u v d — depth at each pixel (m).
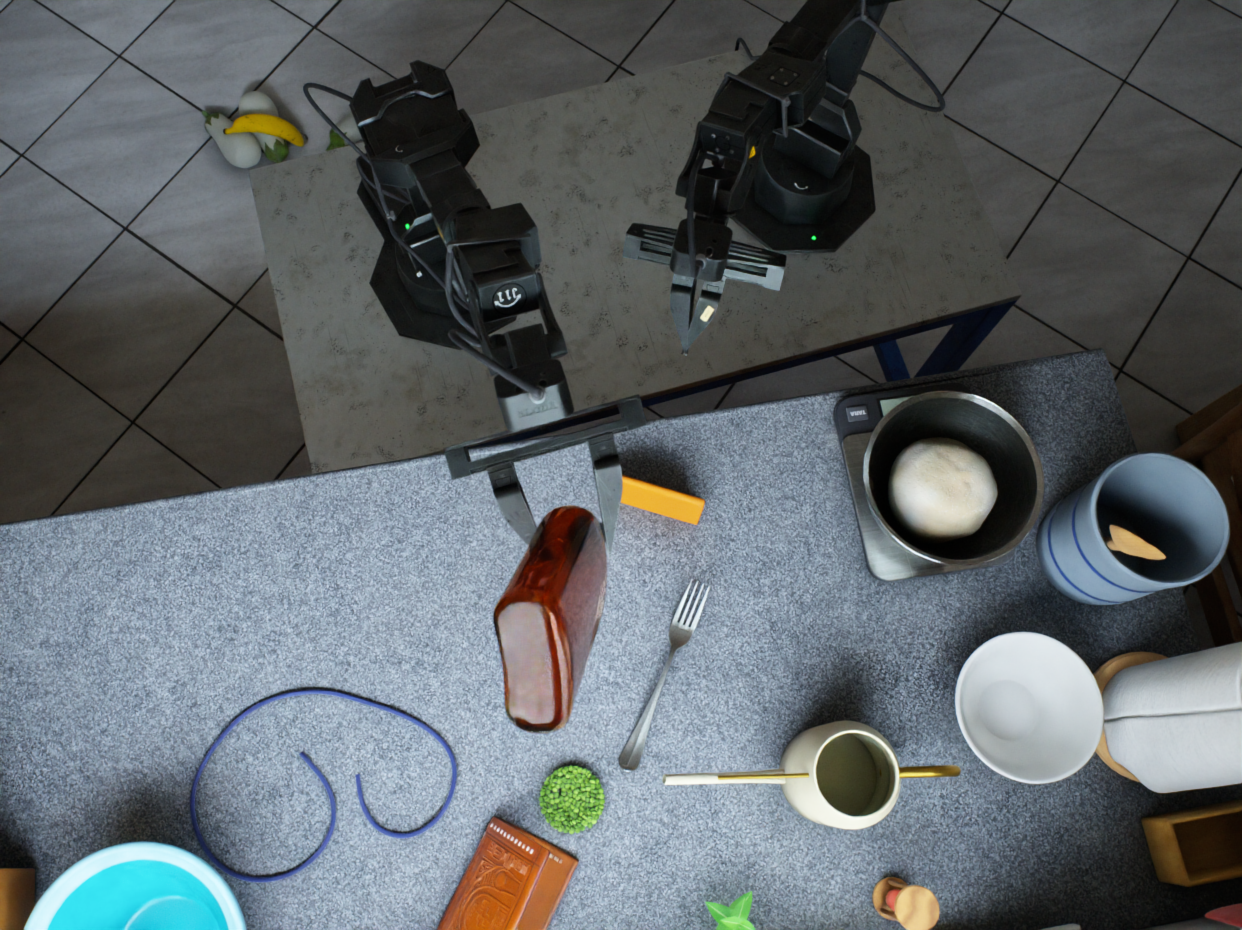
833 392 1.196
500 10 2.375
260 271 2.191
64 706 1.098
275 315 2.162
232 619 1.124
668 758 1.081
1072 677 1.056
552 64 2.333
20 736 1.089
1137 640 1.113
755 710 1.094
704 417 1.186
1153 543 1.115
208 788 1.074
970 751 1.082
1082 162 2.258
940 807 1.066
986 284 1.436
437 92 1.007
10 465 2.073
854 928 1.034
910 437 1.134
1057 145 2.269
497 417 1.384
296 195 1.480
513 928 0.972
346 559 1.142
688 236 0.861
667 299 1.431
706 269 0.898
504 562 1.140
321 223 1.467
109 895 0.995
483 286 0.776
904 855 1.053
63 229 2.221
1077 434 1.179
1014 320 2.153
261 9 2.379
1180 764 0.946
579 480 1.166
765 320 1.422
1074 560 1.050
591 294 1.434
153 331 2.153
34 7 2.384
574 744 1.085
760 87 0.945
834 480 1.165
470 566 1.139
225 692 1.102
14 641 1.118
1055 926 1.033
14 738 1.089
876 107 1.517
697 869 1.050
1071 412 1.186
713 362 1.405
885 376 1.927
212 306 2.169
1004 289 1.434
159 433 2.090
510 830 1.028
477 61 2.336
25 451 2.081
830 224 1.453
